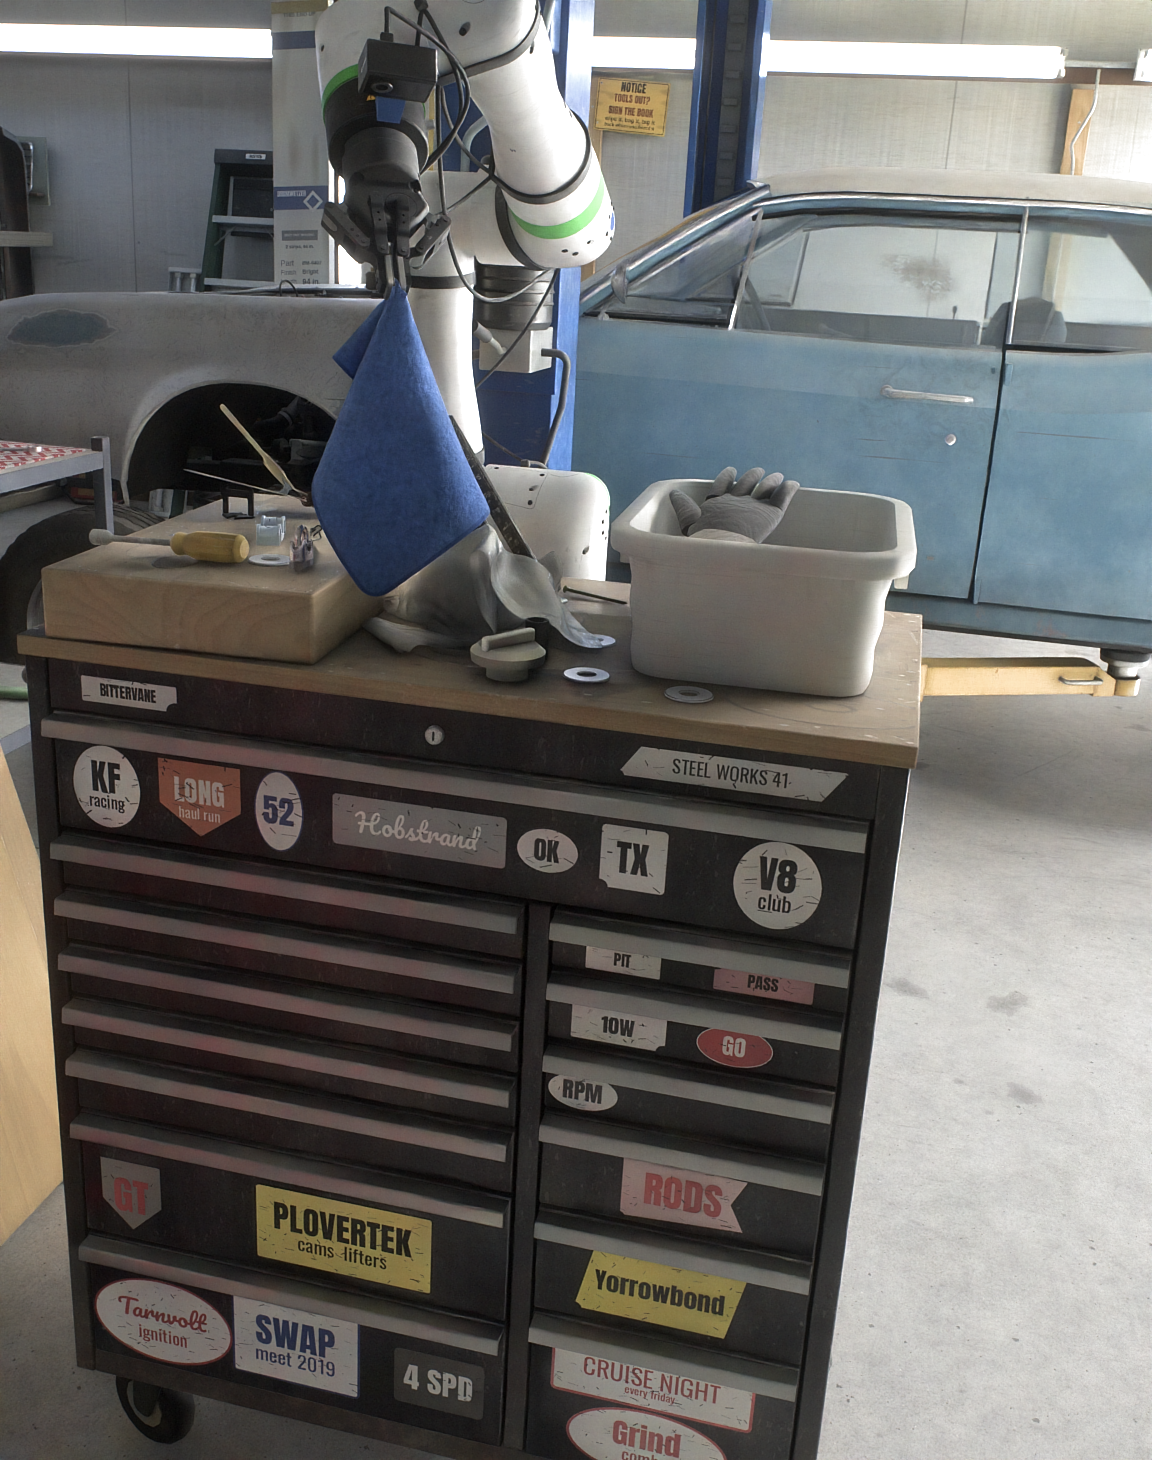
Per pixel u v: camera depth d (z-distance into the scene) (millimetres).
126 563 1358
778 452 3540
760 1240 1357
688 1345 1416
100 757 1376
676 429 3586
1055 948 3128
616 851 1272
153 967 1419
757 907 1255
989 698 4903
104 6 6822
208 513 1612
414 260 1356
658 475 3629
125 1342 1602
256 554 1424
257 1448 1740
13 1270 2011
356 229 1338
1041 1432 1827
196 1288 1552
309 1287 1505
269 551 1440
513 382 2936
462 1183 1433
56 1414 1774
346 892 1329
